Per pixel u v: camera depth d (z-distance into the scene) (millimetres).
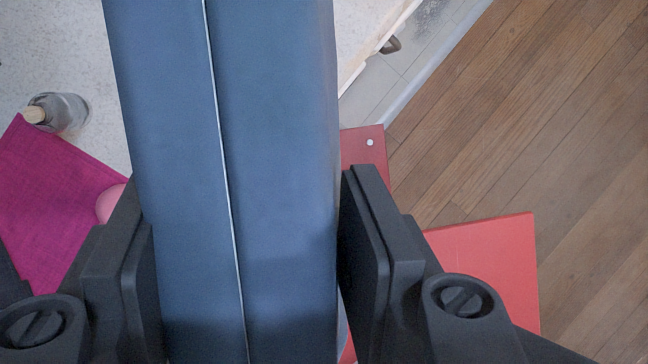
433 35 1461
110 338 69
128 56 76
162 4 73
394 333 76
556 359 69
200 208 82
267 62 76
